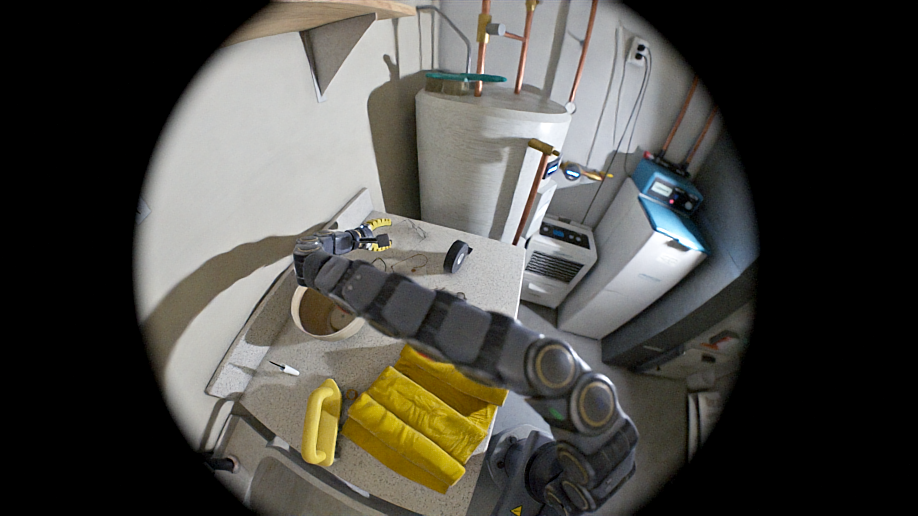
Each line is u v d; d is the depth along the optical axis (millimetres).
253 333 363
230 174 262
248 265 346
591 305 1089
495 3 554
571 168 900
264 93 258
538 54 673
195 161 195
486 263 595
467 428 319
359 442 317
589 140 872
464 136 540
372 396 347
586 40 514
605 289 966
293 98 318
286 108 315
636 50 476
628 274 840
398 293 212
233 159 257
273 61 239
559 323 1379
